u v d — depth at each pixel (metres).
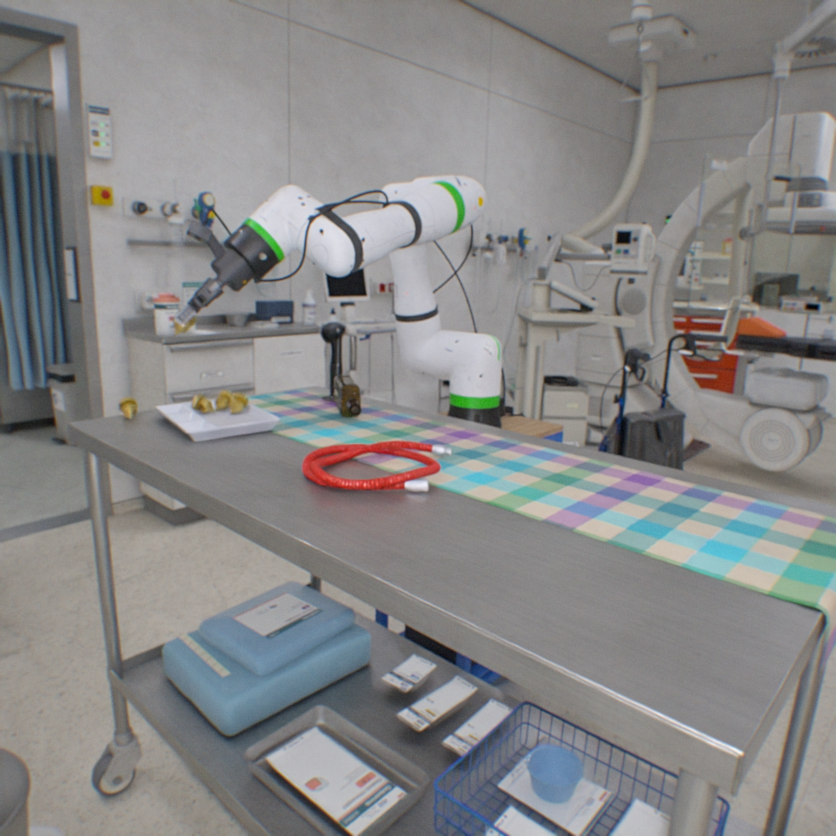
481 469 1.081
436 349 1.721
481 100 4.580
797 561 0.762
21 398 4.458
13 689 1.823
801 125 3.499
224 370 2.998
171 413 1.365
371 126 3.884
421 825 1.083
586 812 1.110
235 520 0.887
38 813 1.410
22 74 4.750
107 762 1.453
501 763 1.229
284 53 3.358
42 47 4.415
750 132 5.639
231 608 1.502
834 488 3.832
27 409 4.500
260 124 3.335
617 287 4.376
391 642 1.622
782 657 0.568
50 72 4.374
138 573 2.547
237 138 3.254
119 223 2.903
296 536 0.797
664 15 4.350
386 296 4.238
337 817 1.080
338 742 1.269
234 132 3.236
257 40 3.231
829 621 0.653
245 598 2.391
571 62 5.330
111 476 3.090
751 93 5.580
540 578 0.708
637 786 1.177
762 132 3.642
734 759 0.456
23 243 4.093
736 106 5.681
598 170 5.964
